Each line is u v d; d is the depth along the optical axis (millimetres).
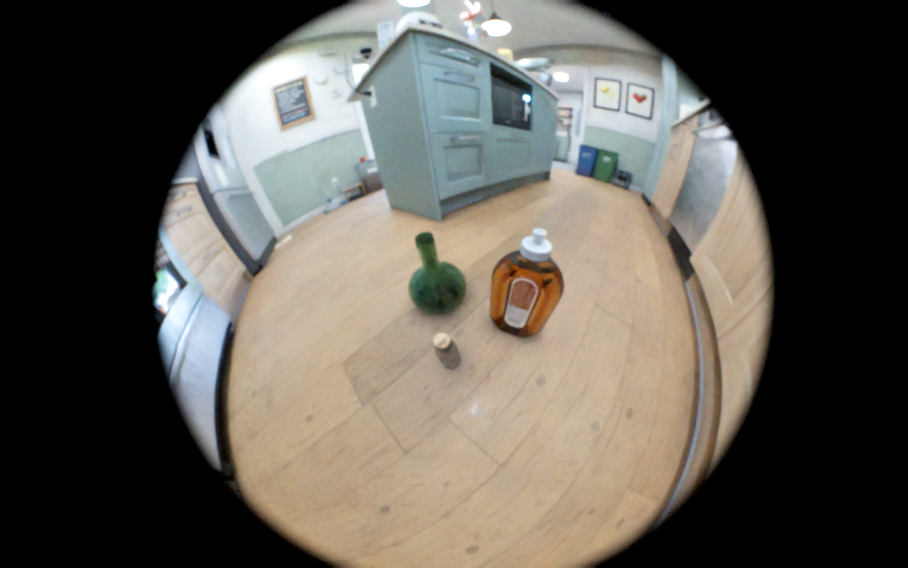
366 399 260
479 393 267
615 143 1446
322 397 253
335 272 576
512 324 326
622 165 1590
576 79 1600
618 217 789
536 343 323
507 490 143
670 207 534
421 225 776
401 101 418
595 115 1351
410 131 513
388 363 316
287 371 285
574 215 777
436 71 321
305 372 290
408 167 681
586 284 423
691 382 153
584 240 590
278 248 1019
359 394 267
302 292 512
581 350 296
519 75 509
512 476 160
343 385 278
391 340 355
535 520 94
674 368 198
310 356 323
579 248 551
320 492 105
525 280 229
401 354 330
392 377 295
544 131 979
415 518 108
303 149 1036
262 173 813
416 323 384
